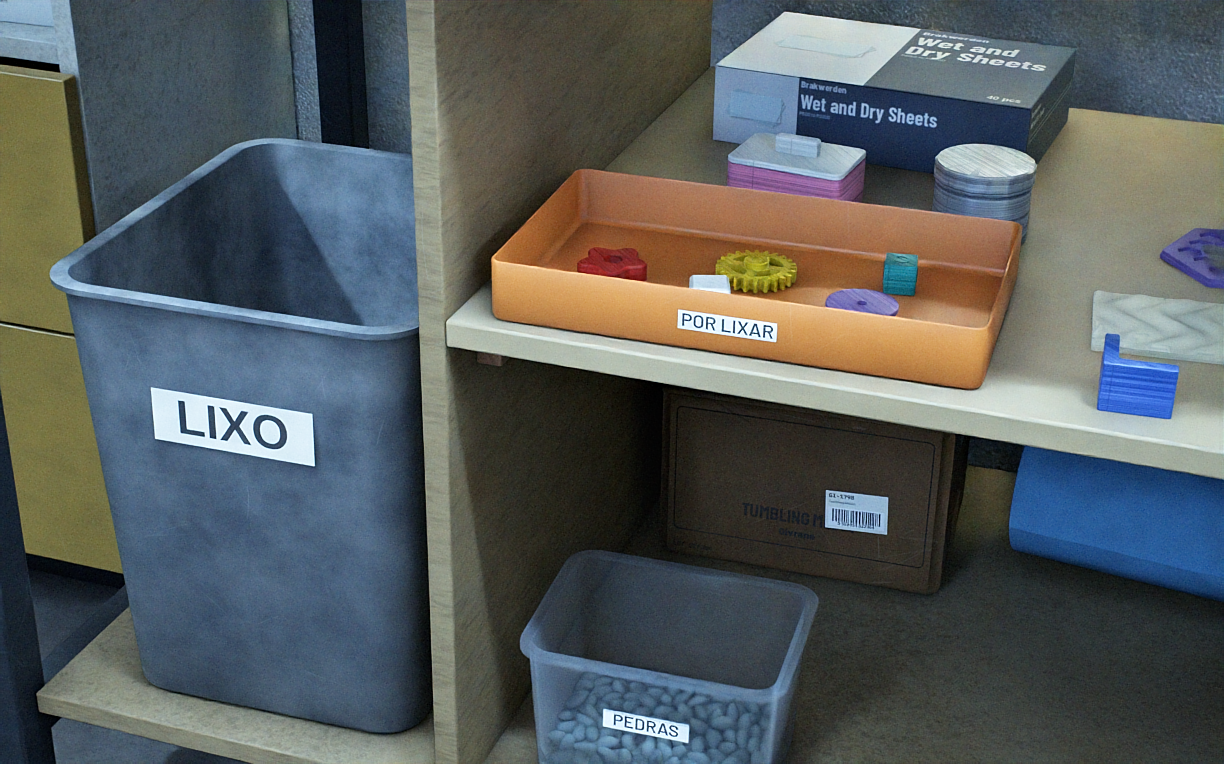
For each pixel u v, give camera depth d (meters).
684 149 1.425
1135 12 1.571
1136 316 1.156
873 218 1.223
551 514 1.402
